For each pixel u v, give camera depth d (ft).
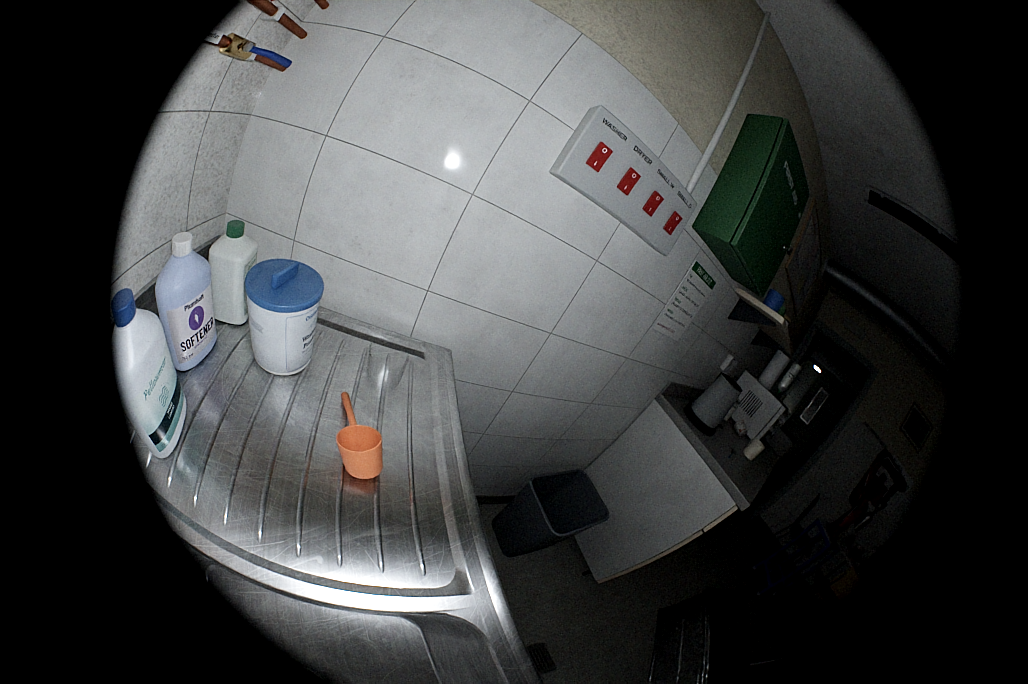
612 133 1.318
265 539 0.259
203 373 0.443
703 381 3.703
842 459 3.497
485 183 1.411
